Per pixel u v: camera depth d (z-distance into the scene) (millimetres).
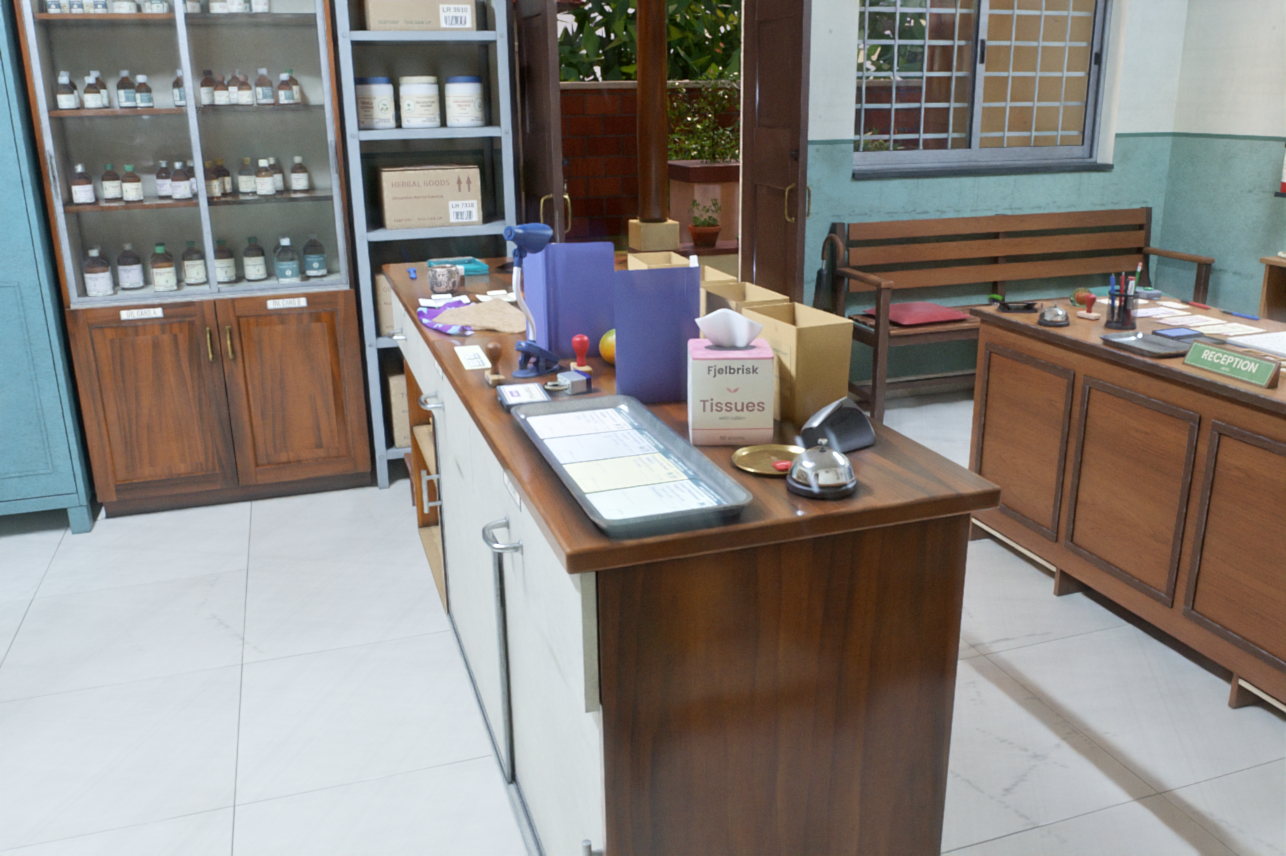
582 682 1196
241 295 3546
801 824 1350
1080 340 2723
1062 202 4957
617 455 1391
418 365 2552
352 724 2426
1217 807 2095
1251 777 2184
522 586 1501
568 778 1557
